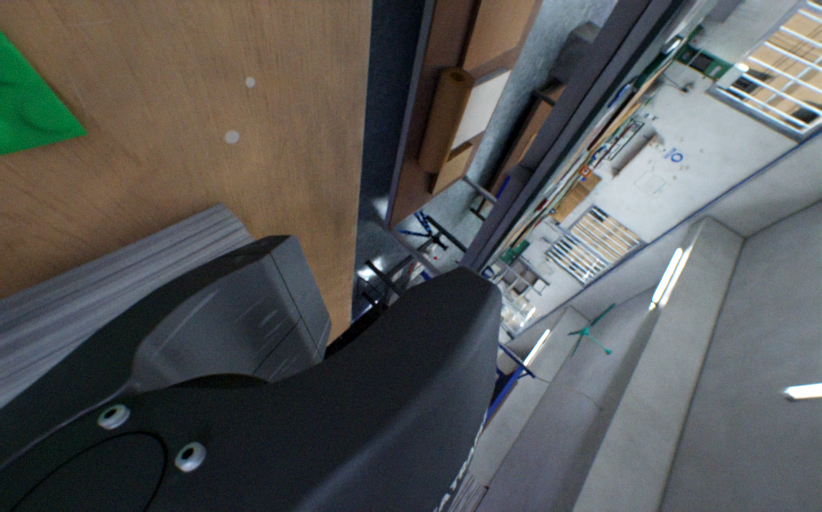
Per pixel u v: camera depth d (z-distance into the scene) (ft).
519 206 4.628
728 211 15.631
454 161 7.260
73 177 0.651
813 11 11.469
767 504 7.108
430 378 0.228
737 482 7.851
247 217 1.062
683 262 14.242
